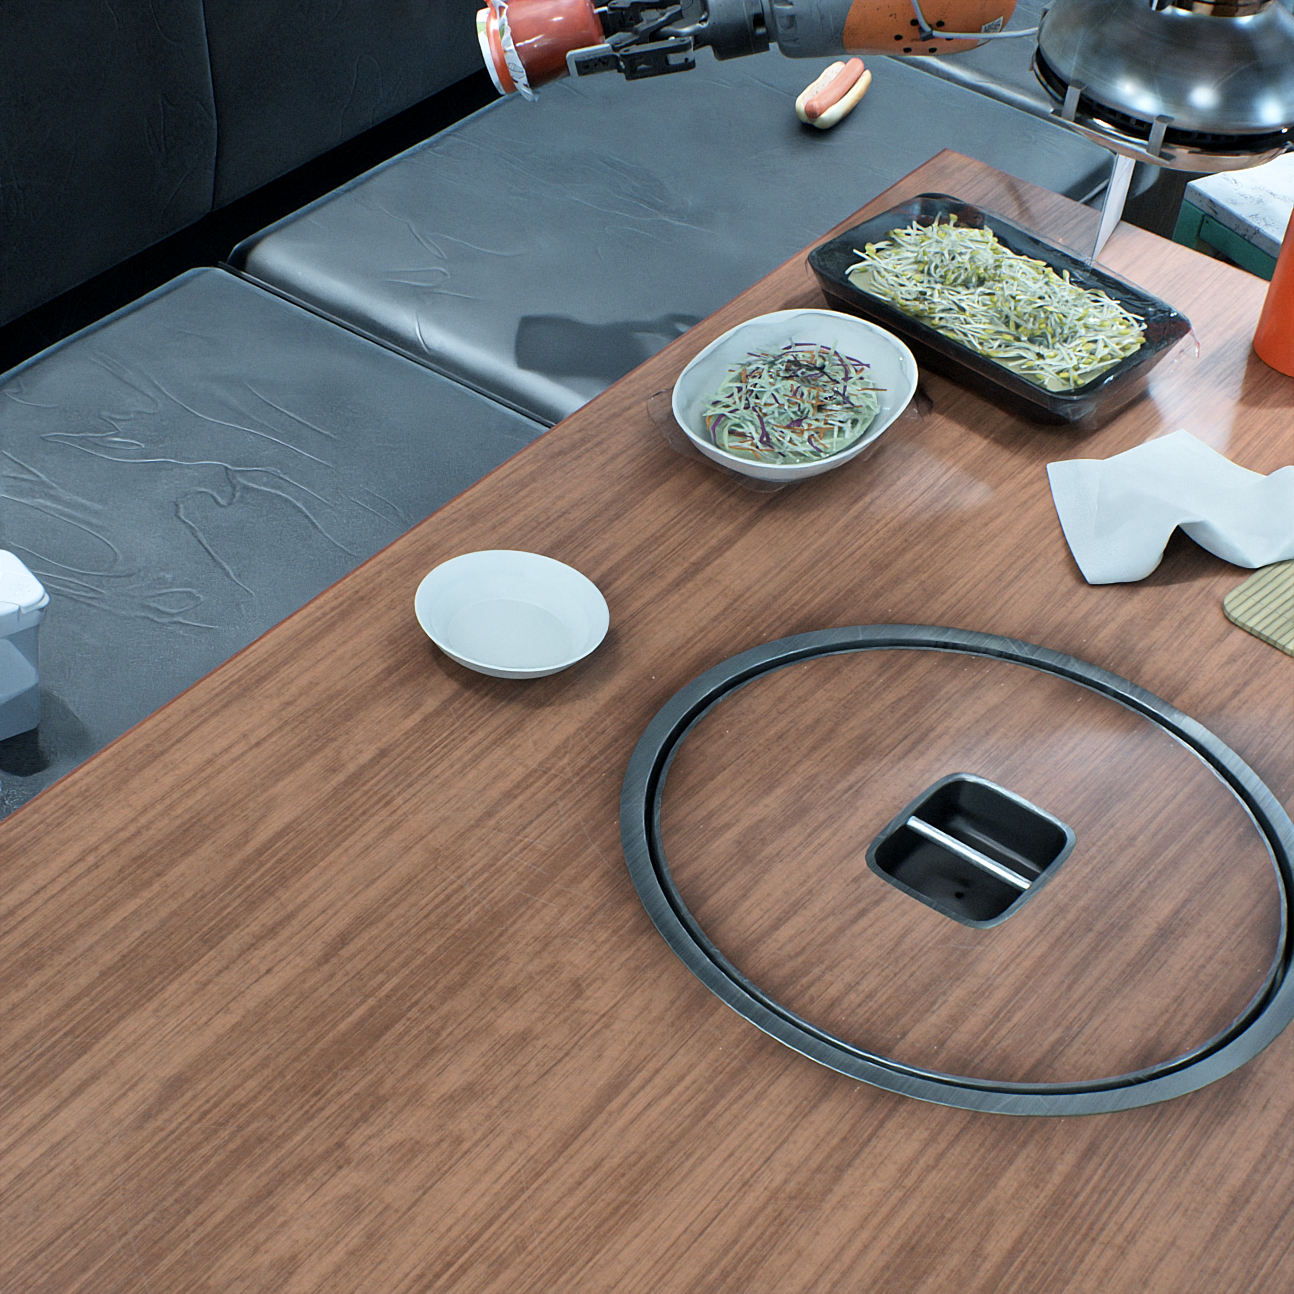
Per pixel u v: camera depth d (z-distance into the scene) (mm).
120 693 1957
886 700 1623
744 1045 1386
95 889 1414
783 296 1972
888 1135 1350
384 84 2587
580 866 1475
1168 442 1882
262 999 1369
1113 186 2030
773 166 2707
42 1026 1336
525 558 1642
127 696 1956
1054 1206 1328
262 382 2292
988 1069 1396
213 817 1468
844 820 1533
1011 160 2787
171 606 2043
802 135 2762
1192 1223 1330
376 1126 1313
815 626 1669
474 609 1628
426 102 2827
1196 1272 1306
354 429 2254
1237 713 1654
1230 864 1545
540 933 1431
